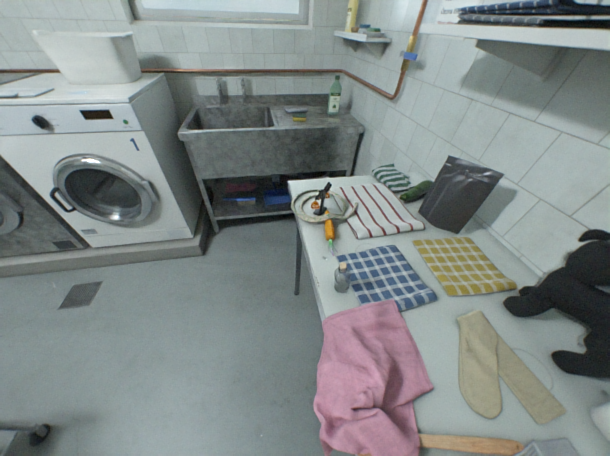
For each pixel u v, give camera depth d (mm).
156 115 1285
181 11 1442
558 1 360
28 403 1078
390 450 333
